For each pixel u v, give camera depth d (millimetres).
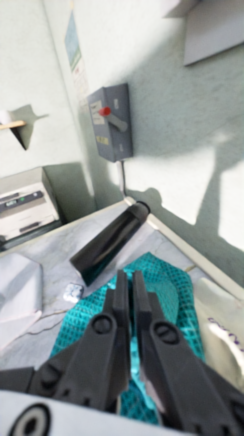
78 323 239
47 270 344
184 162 325
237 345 161
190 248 310
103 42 450
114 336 51
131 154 516
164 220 484
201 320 189
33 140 1164
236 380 153
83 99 812
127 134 476
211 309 217
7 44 889
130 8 314
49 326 248
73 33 627
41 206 971
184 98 274
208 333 179
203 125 259
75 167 1404
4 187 944
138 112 412
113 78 468
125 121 454
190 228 382
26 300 279
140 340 59
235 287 236
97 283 295
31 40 922
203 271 271
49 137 1201
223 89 214
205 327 183
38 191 914
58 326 246
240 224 260
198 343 170
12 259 392
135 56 349
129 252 342
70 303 273
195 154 293
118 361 51
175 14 214
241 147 219
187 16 224
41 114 1111
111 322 58
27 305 270
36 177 992
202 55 214
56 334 237
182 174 343
